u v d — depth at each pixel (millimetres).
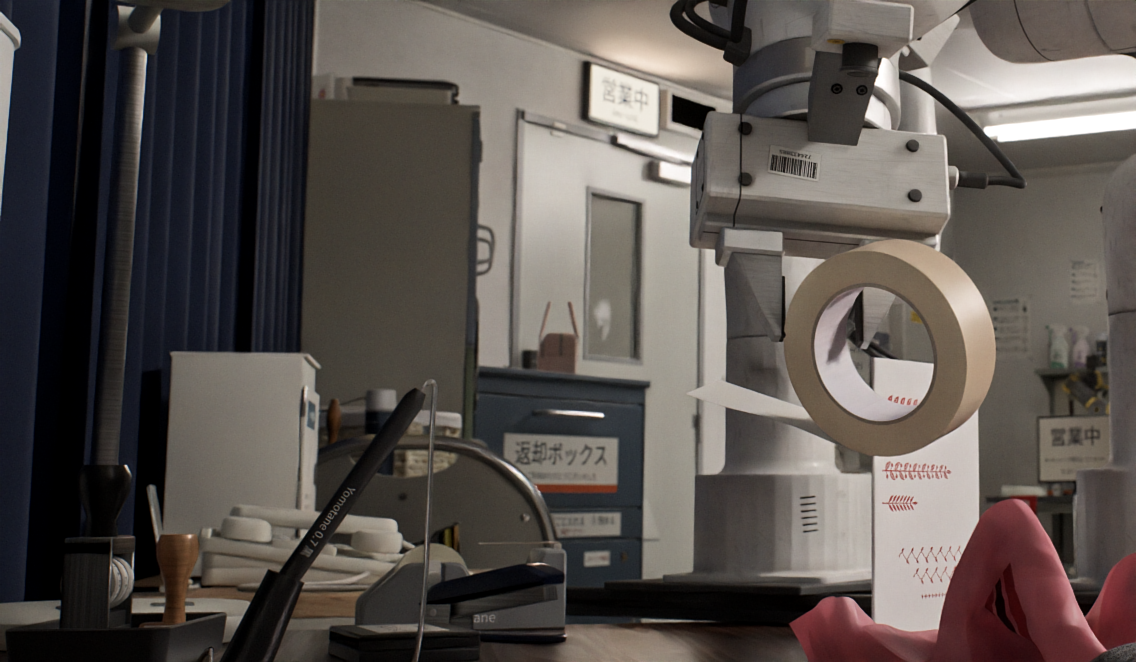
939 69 7213
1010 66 7169
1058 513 9015
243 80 3109
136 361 2079
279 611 830
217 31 2628
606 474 5878
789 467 1367
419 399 865
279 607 830
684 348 7398
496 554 2769
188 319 2546
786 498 1344
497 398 5454
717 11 1459
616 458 5929
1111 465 1214
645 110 7225
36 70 1612
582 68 6949
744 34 874
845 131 842
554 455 5662
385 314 4403
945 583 995
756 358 1382
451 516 2748
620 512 5928
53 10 1632
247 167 3104
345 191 4421
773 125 846
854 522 1376
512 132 6574
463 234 4471
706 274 7569
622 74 7112
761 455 1370
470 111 4515
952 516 1006
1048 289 9275
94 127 1770
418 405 865
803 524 1344
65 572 950
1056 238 9289
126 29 1212
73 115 1787
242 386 2158
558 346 5940
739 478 1350
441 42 6285
